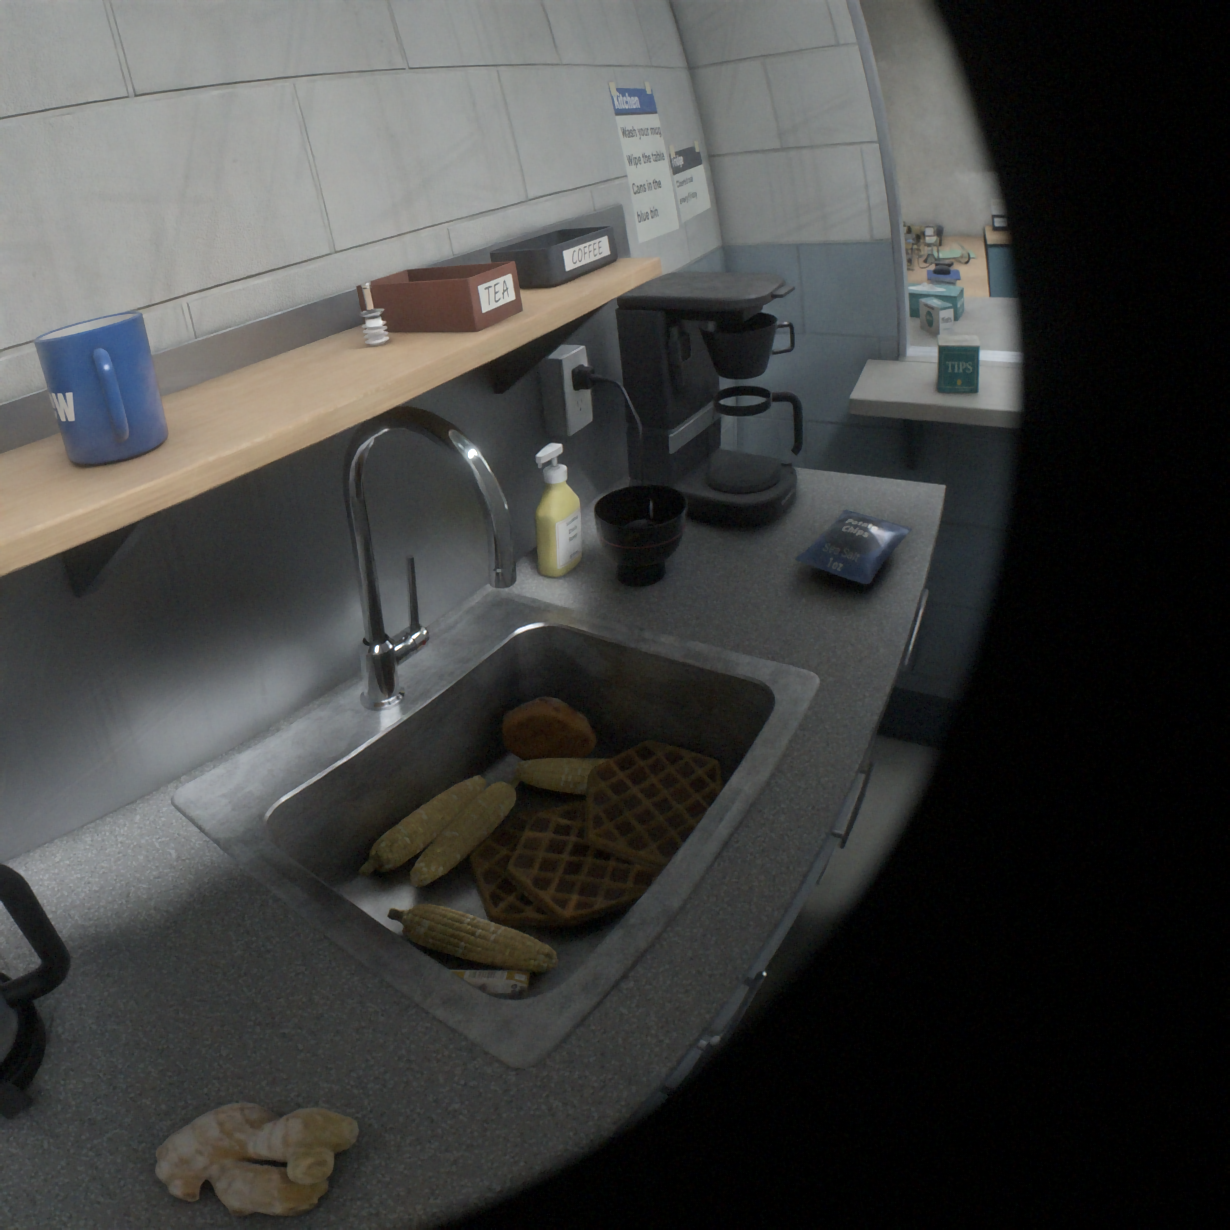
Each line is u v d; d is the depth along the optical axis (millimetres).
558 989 386
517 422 1021
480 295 688
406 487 923
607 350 1133
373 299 739
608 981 369
